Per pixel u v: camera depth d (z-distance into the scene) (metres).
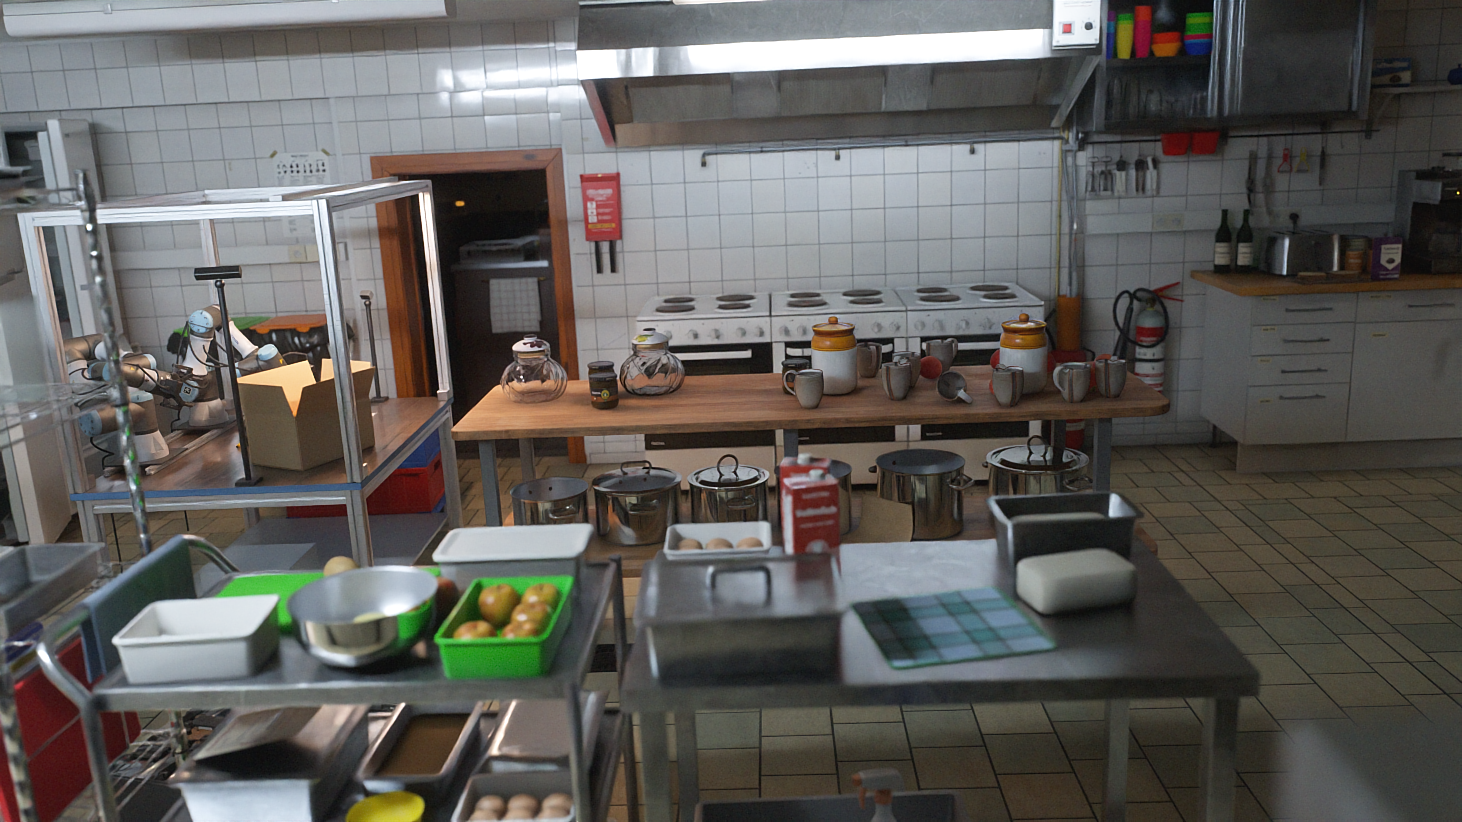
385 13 4.134
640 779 3.130
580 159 5.716
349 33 5.605
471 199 10.046
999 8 4.837
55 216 3.284
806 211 5.747
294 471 3.607
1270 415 5.334
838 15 4.864
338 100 5.720
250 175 5.868
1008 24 4.795
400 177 5.930
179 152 5.851
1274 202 5.673
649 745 1.818
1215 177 5.652
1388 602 4.009
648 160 5.708
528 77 5.631
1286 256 5.364
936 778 3.072
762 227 5.770
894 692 1.764
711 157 5.696
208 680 1.892
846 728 3.343
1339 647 3.699
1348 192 5.652
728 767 3.169
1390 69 5.421
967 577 2.146
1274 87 5.208
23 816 1.920
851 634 1.931
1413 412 5.312
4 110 5.737
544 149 5.726
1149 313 5.697
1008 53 4.800
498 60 5.616
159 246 5.966
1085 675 1.757
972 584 2.113
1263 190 5.614
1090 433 5.970
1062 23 4.705
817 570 1.946
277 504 3.489
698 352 5.292
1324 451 5.434
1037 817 2.884
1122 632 1.894
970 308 5.211
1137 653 1.820
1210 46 5.254
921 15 4.841
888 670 1.801
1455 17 5.450
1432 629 3.793
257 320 5.829
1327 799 0.463
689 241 5.796
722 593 1.869
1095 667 1.781
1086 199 5.696
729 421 3.341
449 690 1.837
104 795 1.871
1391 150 5.600
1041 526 2.137
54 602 2.107
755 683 1.778
